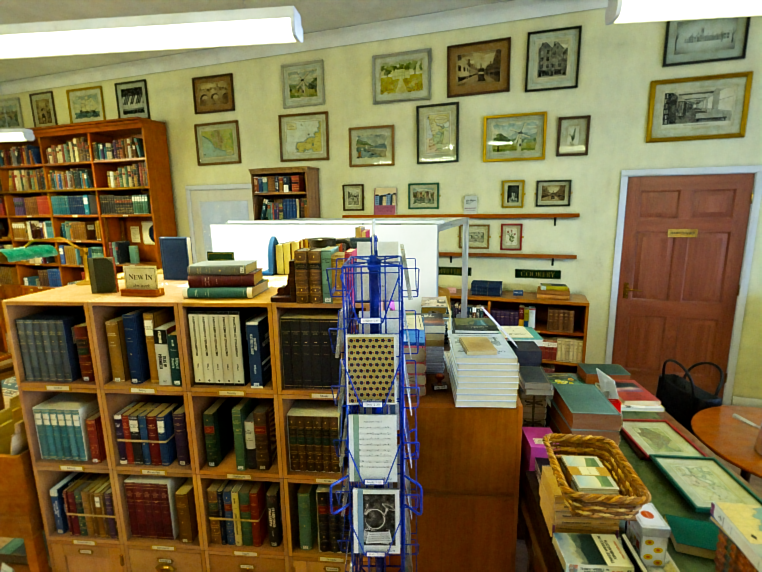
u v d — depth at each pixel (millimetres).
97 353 1626
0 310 6368
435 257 2240
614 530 1166
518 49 3852
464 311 3350
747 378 3747
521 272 4189
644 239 3812
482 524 1550
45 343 1660
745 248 3580
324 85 4493
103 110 5474
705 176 3580
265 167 4895
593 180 3850
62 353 1661
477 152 4125
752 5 1542
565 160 3894
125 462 1730
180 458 1706
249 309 1655
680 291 3793
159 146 5130
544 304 4157
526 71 3845
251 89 4772
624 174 3754
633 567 1061
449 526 1565
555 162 3923
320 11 3846
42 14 3815
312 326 1537
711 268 3689
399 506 1179
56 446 1754
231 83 4815
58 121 5779
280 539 1754
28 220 6156
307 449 1644
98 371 1640
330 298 1488
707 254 3680
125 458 1728
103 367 1649
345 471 1658
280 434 1618
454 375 1545
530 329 2366
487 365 1422
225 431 1771
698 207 3639
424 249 2254
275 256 2126
